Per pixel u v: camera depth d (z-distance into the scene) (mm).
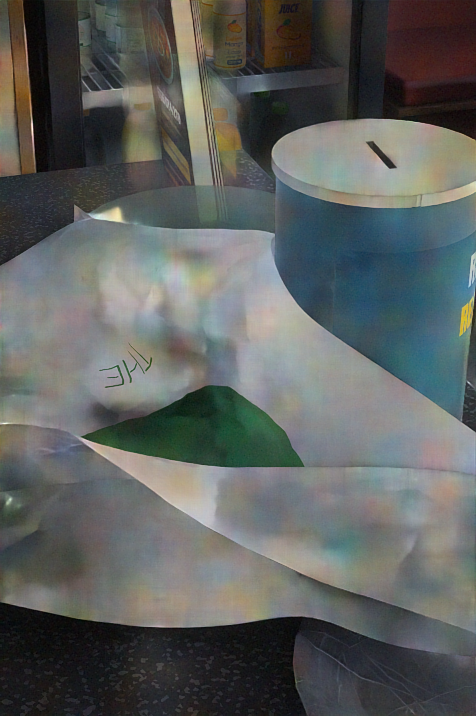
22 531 564
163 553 549
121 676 510
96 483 576
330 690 486
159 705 496
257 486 544
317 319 561
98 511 565
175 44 819
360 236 534
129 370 693
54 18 2134
